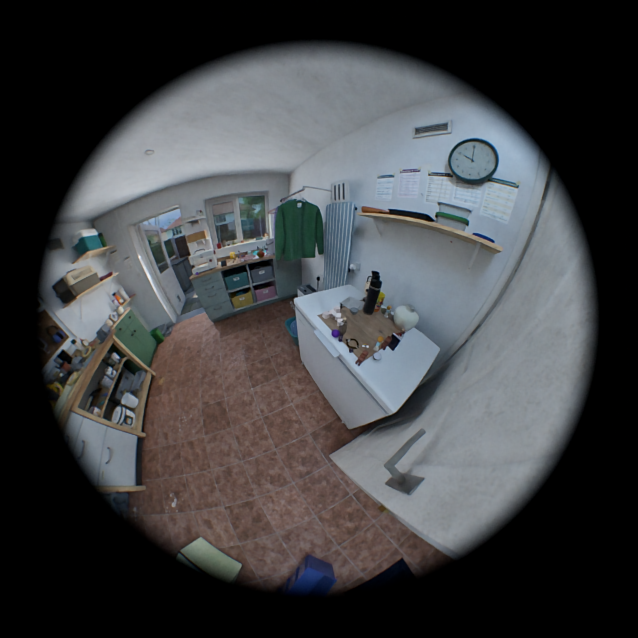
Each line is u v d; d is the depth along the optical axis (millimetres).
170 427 634
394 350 611
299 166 1198
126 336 728
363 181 714
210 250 1379
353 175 745
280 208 976
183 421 737
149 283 1212
